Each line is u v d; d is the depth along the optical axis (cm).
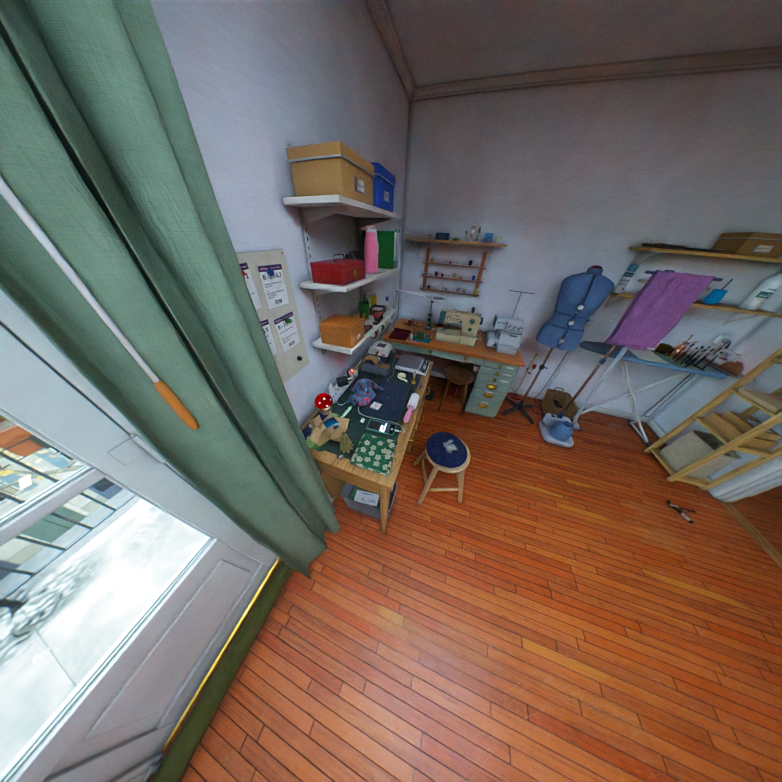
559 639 89.6
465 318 177.4
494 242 172.5
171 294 31.9
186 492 58.2
